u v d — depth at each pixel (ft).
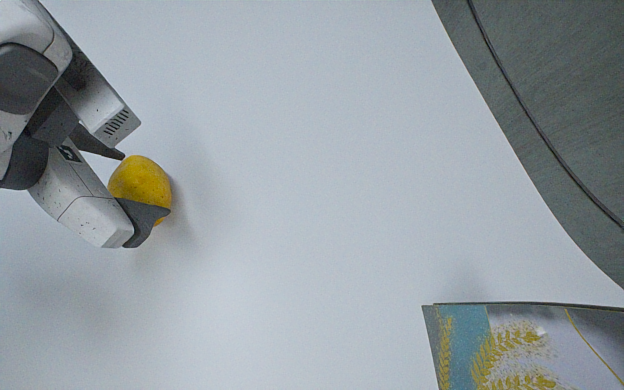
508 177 1.302
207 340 1.198
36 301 1.226
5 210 1.293
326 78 1.385
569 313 0.613
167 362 1.185
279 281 1.234
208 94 1.375
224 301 1.222
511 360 0.765
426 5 1.452
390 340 1.192
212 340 1.198
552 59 1.605
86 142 0.962
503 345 0.782
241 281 1.235
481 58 1.864
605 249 1.695
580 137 1.596
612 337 0.577
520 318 0.714
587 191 1.641
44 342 1.199
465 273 1.233
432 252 1.249
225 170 1.314
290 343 1.194
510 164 1.312
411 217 1.274
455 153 1.321
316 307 1.216
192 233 1.269
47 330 1.206
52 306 1.223
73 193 0.666
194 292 1.229
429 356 1.180
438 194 1.290
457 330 0.984
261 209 1.284
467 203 1.283
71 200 0.667
